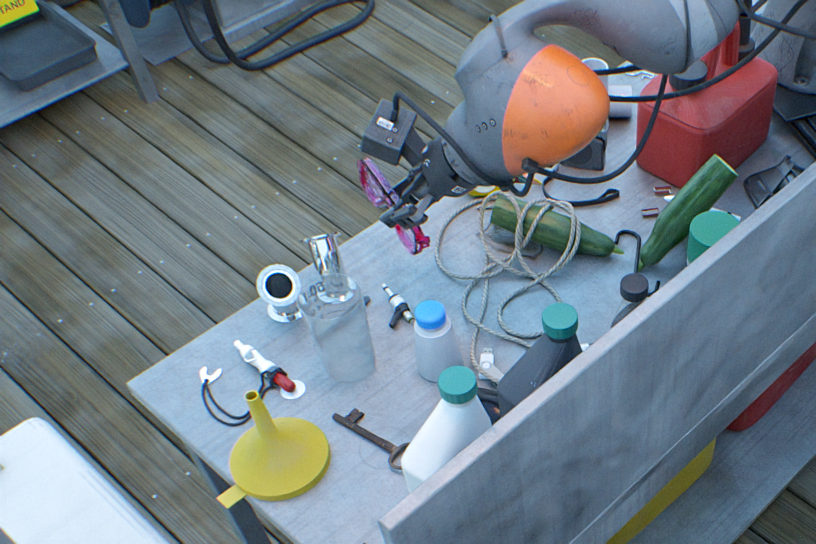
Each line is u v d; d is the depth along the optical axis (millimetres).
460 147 1163
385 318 1401
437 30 3291
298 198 2824
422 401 1321
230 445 1268
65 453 1347
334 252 1375
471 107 1117
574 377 972
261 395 1310
